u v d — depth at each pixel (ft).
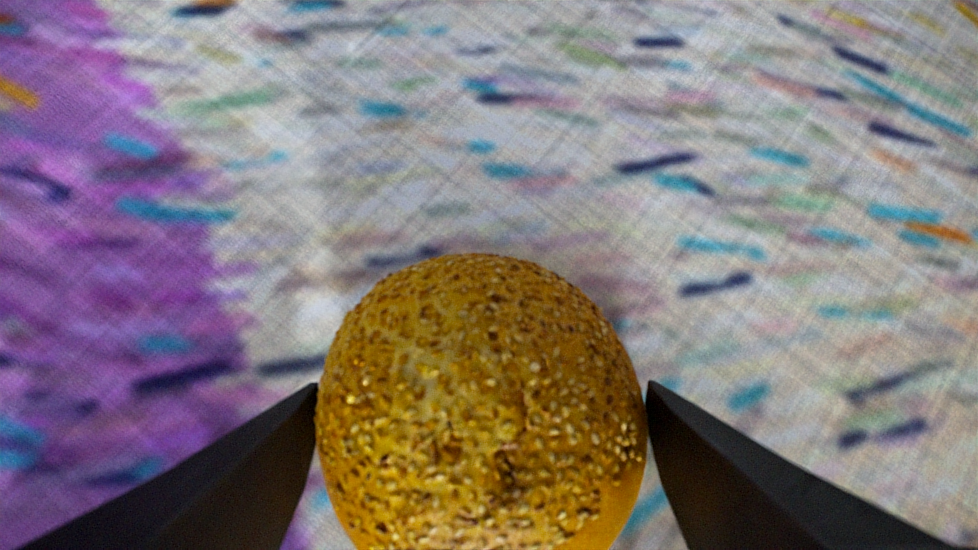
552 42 0.549
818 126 0.547
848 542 0.226
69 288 0.442
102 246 0.454
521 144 0.513
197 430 0.420
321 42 0.527
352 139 0.501
